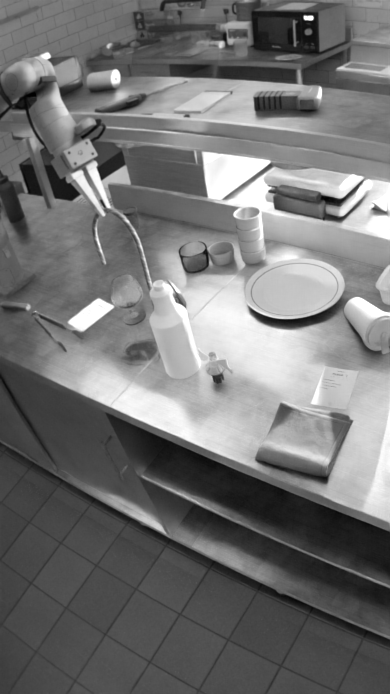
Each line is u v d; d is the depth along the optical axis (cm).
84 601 182.6
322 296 150.6
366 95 118.8
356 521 151.3
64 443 174.7
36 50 309.6
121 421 143.2
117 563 193.6
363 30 339.3
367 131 103.6
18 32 288.4
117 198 182.2
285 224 163.1
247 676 170.1
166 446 165.6
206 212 171.5
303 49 319.6
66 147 94.3
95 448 163.5
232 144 101.9
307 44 316.1
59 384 129.3
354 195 180.4
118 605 182.9
